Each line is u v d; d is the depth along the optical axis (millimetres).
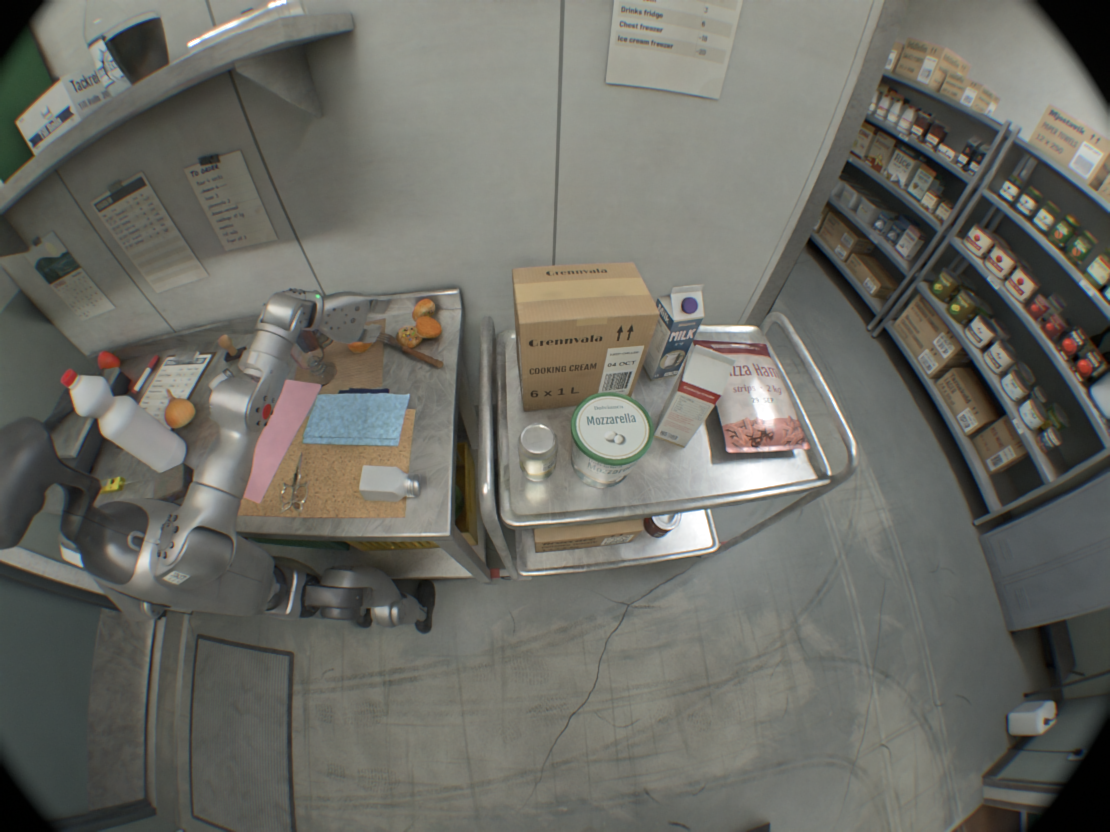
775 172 600
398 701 1046
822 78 420
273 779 804
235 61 229
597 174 621
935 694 885
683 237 746
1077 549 649
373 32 367
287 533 549
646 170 614
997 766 557
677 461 691
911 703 893
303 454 632
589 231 729
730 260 800
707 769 899
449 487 608
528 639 1193
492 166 594
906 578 1213
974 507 1365
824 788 778
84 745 473
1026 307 977
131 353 780
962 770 631
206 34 225
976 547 1235
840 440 1641
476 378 1120
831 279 2479
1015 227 1060
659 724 1010
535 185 634
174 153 424
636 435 575
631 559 1167
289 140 482
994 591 1079
